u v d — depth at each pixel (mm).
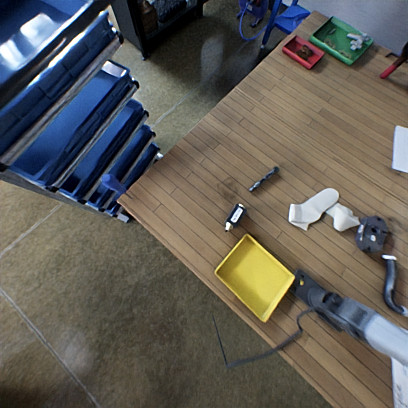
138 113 955
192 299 1344
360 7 1858
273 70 815
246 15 2263
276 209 631
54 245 1404
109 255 1402
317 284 558
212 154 680
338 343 527
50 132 731
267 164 680
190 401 1183
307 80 808
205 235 593
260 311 536
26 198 1495
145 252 1420
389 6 1756
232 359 1254
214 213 616
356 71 835
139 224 1479
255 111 747
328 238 611
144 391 1186
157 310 1313
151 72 1939
